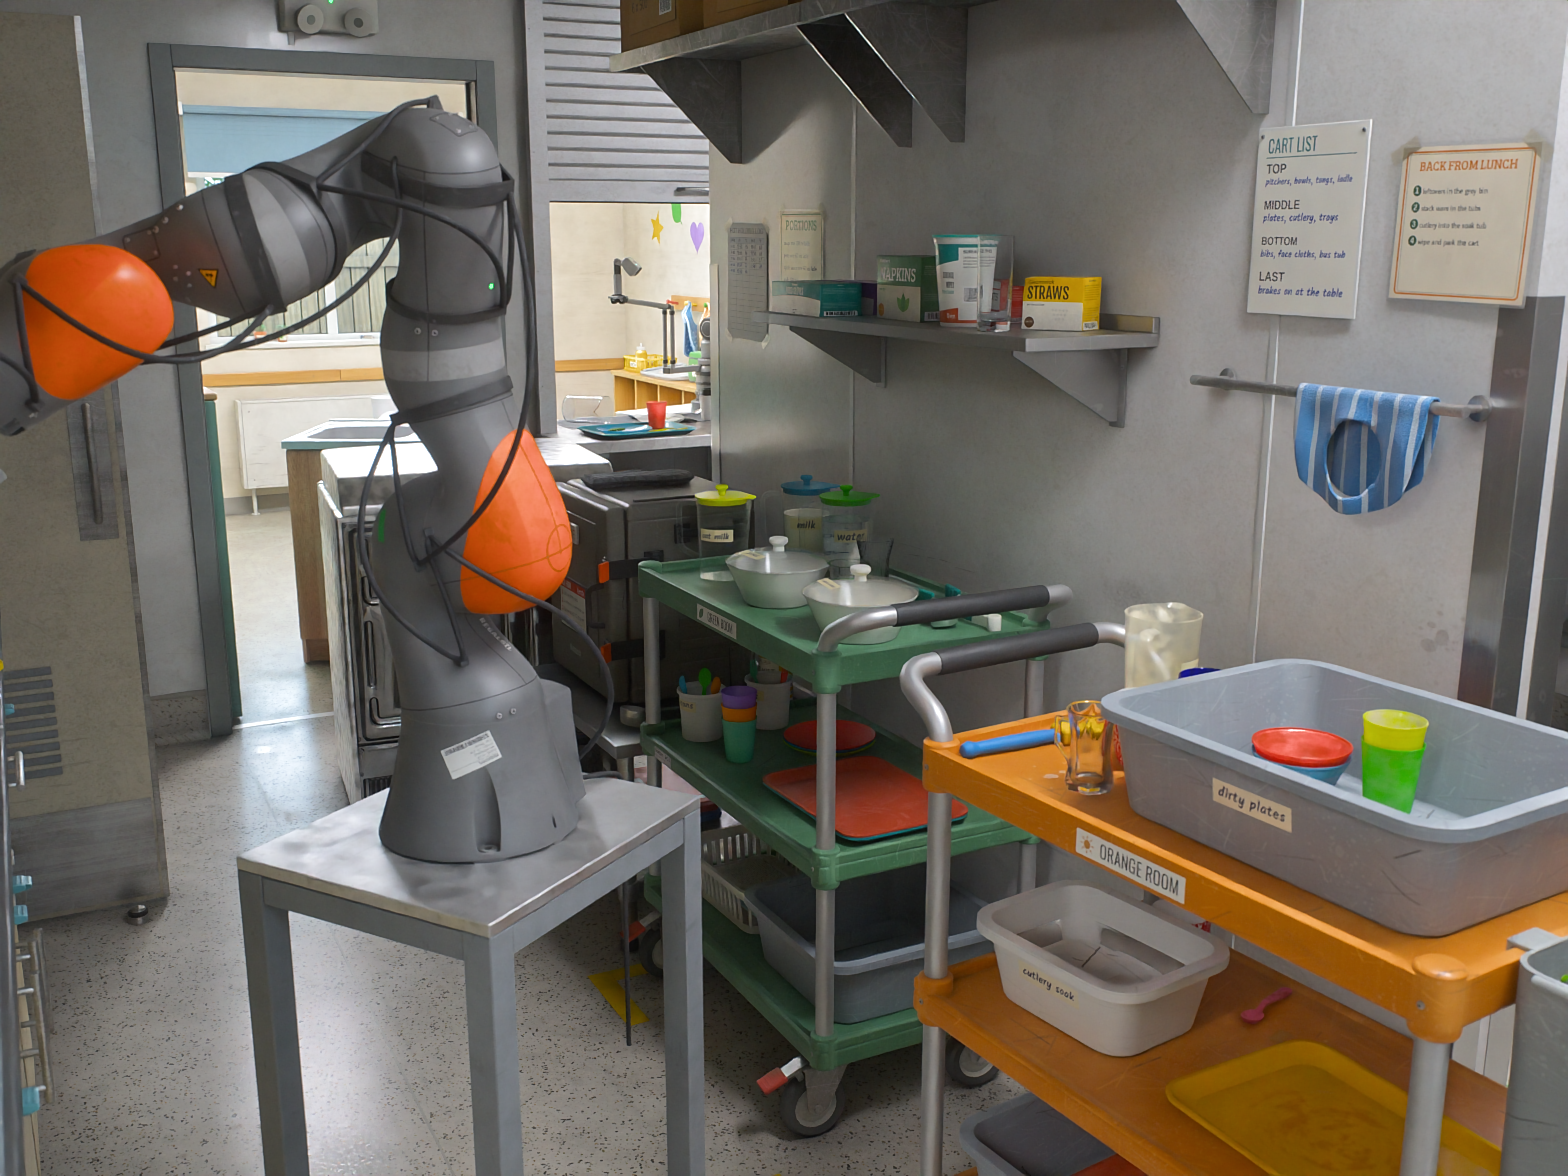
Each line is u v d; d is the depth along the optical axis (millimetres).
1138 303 2421
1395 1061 1910
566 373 9420
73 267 1381
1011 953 2020
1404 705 1847
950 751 1991
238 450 8588
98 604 3423
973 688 2968
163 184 4424
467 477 1664
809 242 3358
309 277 1519
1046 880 2817
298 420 8606
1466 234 1868
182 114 8015
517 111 4871
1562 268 1806
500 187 1570
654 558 3413
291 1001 1813
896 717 3247
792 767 2966
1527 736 1710
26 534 3324
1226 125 2210
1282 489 2189
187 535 4666
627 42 3427
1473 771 1767
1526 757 1711
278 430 8566
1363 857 1510
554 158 4927
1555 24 1738
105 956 3352
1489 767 1750
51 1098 1784
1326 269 2067
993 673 2900
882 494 3200
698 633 3526
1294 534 2178
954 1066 2804
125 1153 2633
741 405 3765
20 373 1337
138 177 4400
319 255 1513
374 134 1549
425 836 1746
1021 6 2606
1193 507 2358
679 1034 2000
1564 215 1788
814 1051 2592
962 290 2507
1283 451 2179
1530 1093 1402
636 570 3405
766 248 3547
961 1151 2638
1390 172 1963
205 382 8434
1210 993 2082
